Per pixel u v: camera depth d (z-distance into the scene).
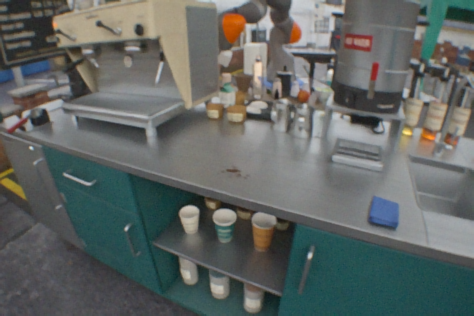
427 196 0.860
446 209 0.789
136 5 0.785
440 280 0.495
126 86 1.200
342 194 0.648
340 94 0.871
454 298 0.496
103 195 0.970
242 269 0.899
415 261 0.506
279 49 1.822
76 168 0.979
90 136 1.019
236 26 1.245
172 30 0.891
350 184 0.687
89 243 1.298
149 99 1.121
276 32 1.757
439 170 0.810
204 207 1.209
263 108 1.262
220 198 0.681
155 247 1.048
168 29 0.871
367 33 0.710
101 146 0.929
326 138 0.957
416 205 0.595
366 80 0.774
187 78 1.050
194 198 1.261
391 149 0.874
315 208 0.603
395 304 0.584
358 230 0.538
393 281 0.556
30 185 1.357
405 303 0.568
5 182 2.329
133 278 1.234
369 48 0.725
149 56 1.060
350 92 0.828
